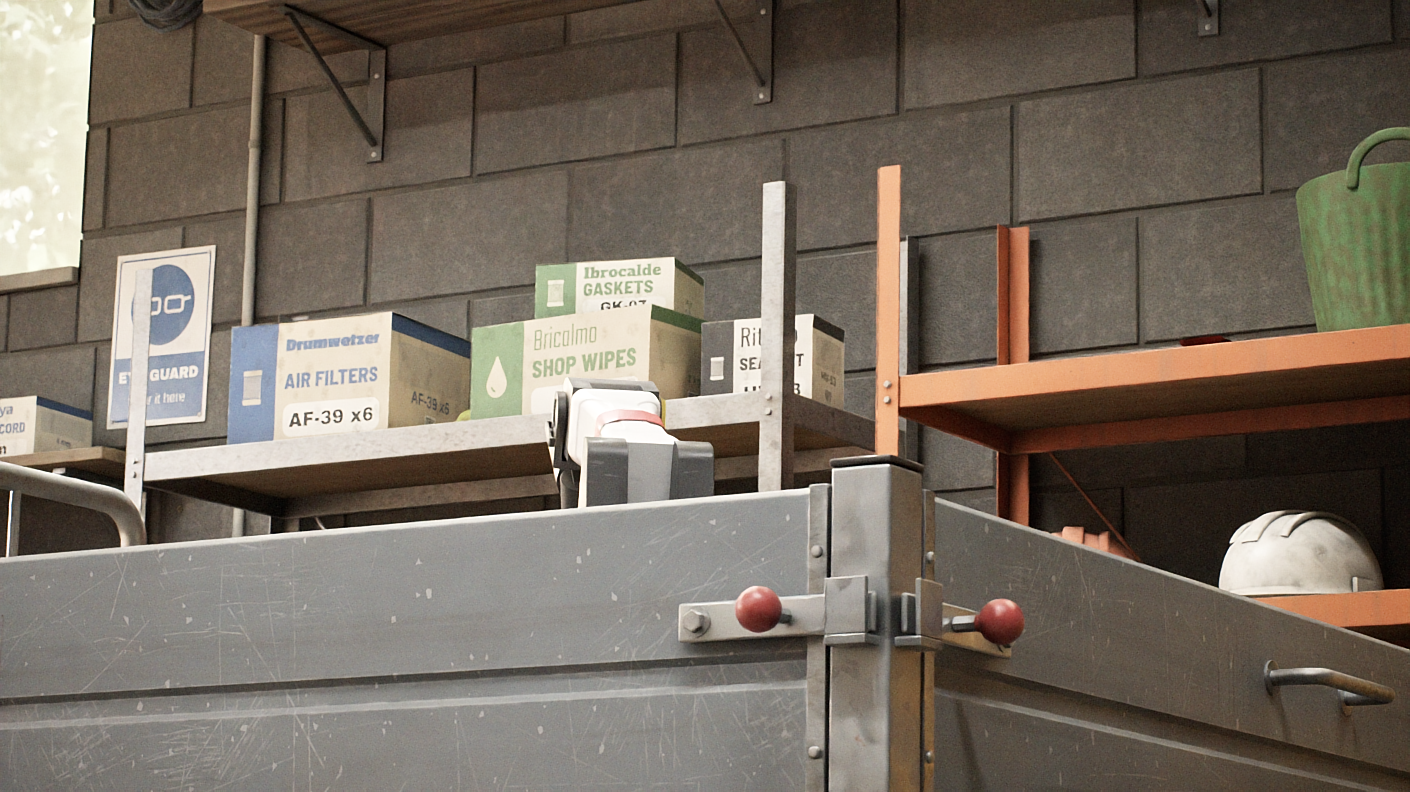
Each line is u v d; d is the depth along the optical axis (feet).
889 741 6.861
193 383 20.164
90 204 20.852
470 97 19.511
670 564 7.193
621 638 7.223
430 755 7.420
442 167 19.525
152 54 20.808
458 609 7.450
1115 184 17.314
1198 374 15.381
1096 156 17.397
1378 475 16.329
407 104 19.735
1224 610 8.281
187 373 20.201
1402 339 14.916
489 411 17.660
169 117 20.660
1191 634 8.110
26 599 8.092
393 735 7.479
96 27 21.082
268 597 7.723
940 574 7.103
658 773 7.118
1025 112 17.654
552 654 7.305
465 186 19.417
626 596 7.235
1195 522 16.766
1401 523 16.225
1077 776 7.544
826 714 6.943
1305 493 16.501
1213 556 16.686
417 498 19.051
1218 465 16.758
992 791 7.208
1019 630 6.990
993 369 15.916
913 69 18.044
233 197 20.278
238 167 20.299
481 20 19.370
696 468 8.184
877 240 16.345
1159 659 7.950
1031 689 7.426
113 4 21.070
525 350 17.591
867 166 18.081
